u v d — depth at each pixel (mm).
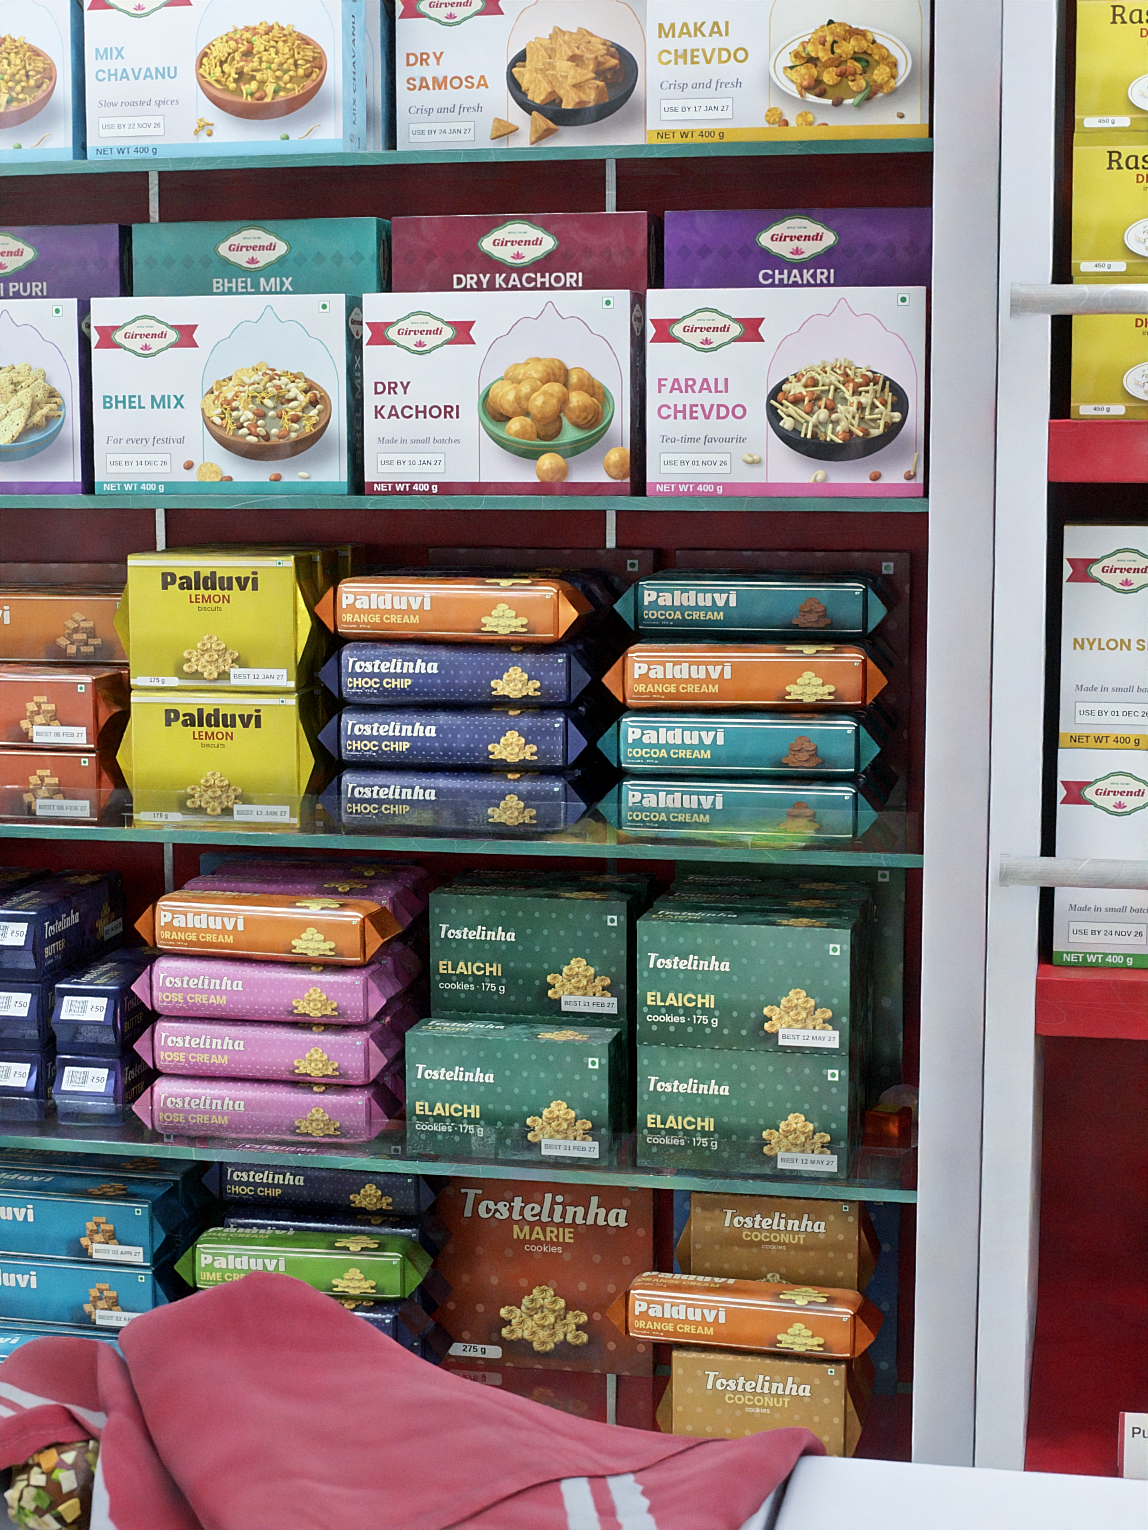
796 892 2001
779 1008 1863
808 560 2024
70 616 2017
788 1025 1863
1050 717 1940
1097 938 1684
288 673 1910
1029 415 1611
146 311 1880
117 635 2011
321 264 1934
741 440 1802
